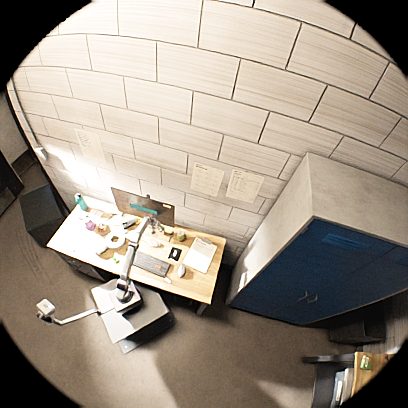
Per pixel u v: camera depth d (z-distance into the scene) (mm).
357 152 1025
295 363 2012
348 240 884
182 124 1184
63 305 2032
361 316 1819
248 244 1961
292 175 1259
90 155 1595
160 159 1442
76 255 1667
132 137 1360
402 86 716
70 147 1584
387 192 1004
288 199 1191
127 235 1851
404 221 892
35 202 2253
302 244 1001
